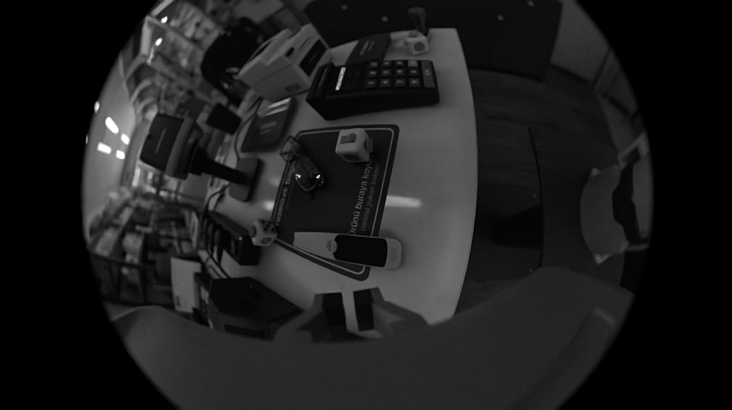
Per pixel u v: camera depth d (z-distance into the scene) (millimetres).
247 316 138
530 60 563
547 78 654
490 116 834
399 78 188
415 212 180
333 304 70
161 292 648
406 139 203
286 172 272
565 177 171
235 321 126
